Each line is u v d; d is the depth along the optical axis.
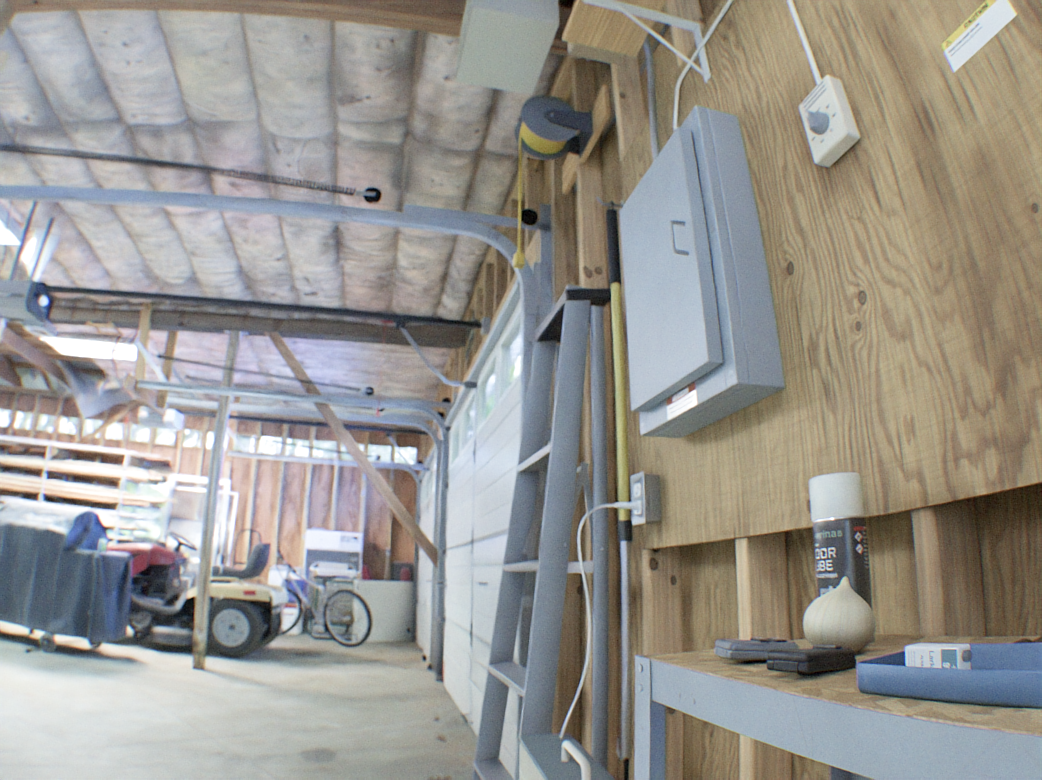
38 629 3.611
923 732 0.266
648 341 1.148
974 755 0.230
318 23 2.294
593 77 2.364
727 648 0.535
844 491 0.644
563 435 1.562
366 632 6.203
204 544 4.352
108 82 2.472
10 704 2.200
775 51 0.962
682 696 0.531
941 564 0.599
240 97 2.675
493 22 1.727
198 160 3.140
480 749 1.628
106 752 1.940
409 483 8.814
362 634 6.764
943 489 0.594
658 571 1.360
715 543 1.247
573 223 2.499
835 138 0.772
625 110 1.793
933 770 0.252
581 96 2.309
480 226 2.437
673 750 1.231
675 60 1.608
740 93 1.081
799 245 0.897
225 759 2.160
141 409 5.921
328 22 2.323
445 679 4.231
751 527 0.964
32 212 3.223
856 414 0.751
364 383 7.179
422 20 2.101
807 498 0.833
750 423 1.001
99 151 2.881
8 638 3.735
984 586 0.607
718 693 0.473
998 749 0.218
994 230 0.544
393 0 2.078
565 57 2.516
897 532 0.765
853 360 0.765
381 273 4.502
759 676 0.461
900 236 0.686
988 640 0.474
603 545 1.484
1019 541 0.569
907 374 0.666
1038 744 0.198
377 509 8.581
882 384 0.708
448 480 4.813
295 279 4.554
